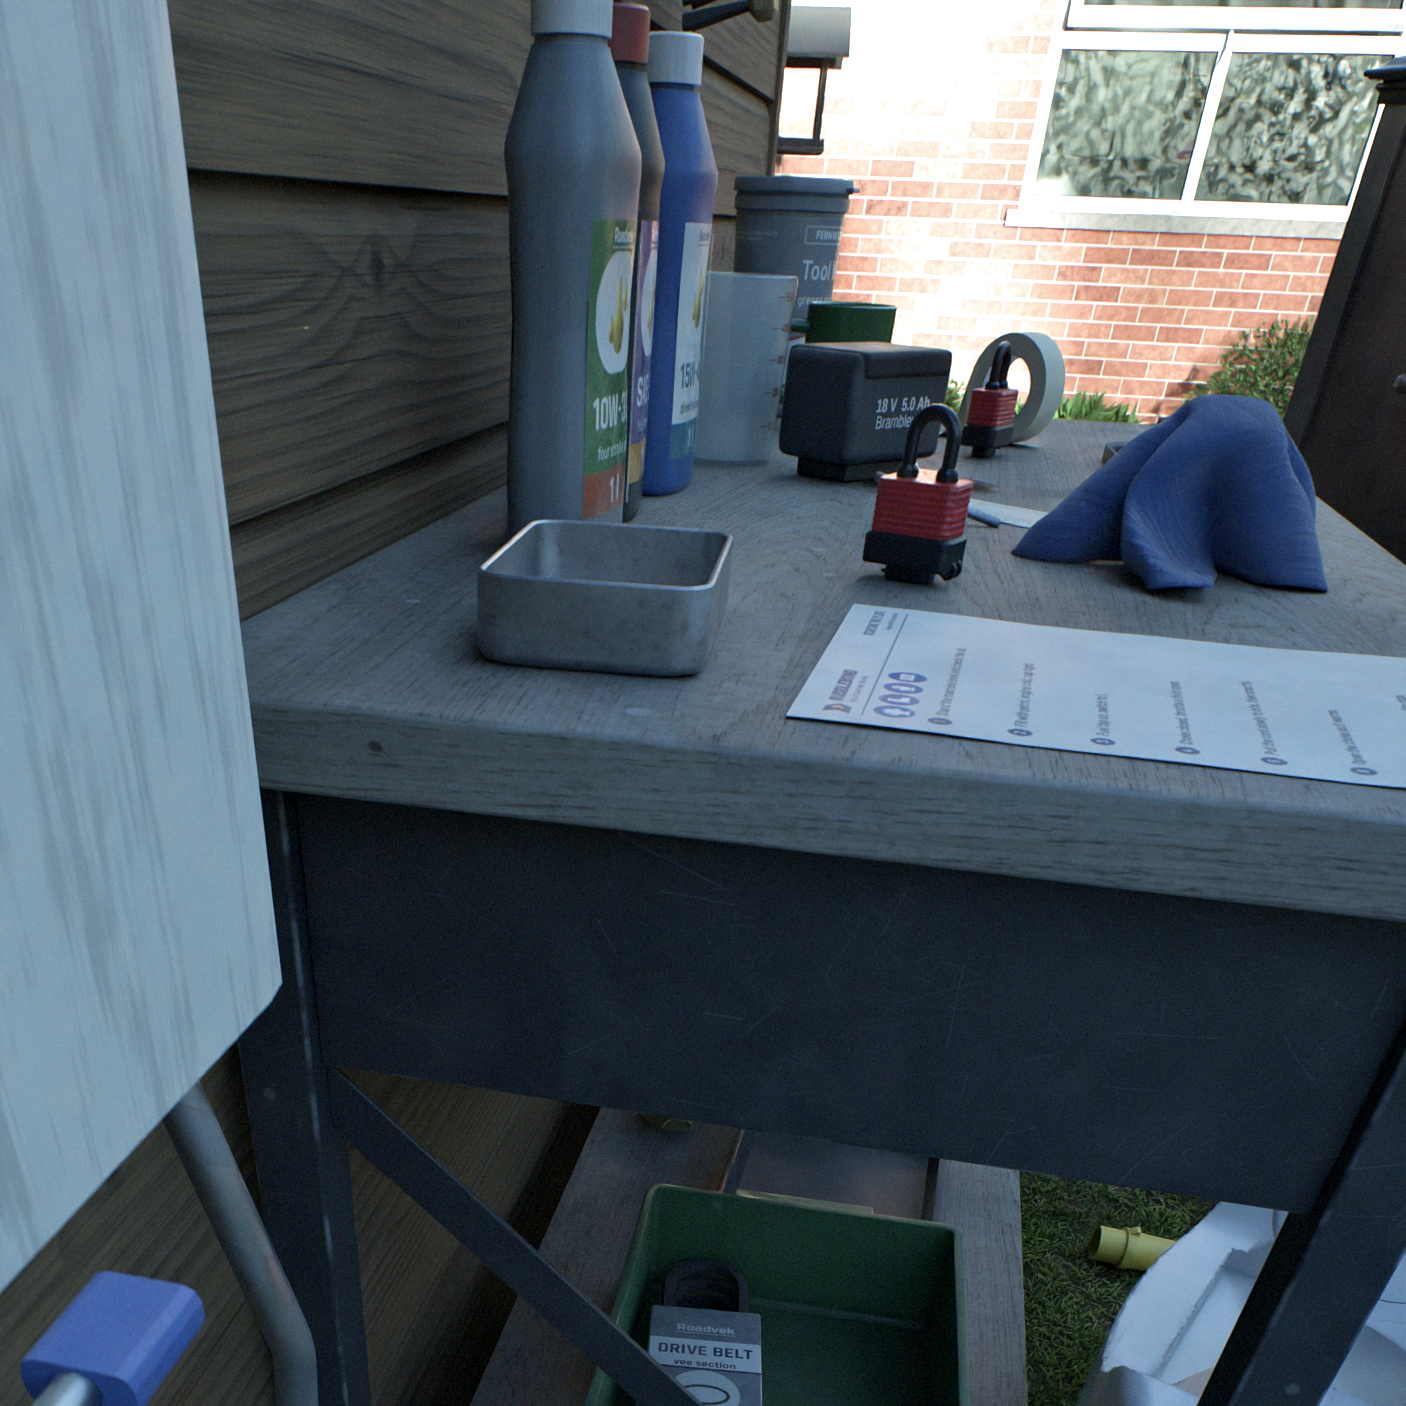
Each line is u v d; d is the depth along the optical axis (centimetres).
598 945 59.2
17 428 13.7
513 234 65.2
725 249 163.8
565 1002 61.4
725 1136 147.5
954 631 63.0
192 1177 23.9
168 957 18.6
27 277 13.4
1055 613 67.7
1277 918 51.7
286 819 58.0
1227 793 46.2
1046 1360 150.7
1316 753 49.9
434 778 52.0
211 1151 23.6
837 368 95.2
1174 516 74.8
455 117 75.7
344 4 61.3
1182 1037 55.5
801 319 121.0
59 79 13.3
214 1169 23.8
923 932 55.4
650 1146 145.4
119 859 17.0
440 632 60.6
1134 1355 102.9
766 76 168.8
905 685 55.2
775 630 62.9
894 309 119.4
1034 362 116.5
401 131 69.1
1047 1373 148.4
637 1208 136.2
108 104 14.1
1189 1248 114.1
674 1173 141.4
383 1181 97.8
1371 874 46.1
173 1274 67.4
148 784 17.3
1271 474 71.5
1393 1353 107.5
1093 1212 175.1
